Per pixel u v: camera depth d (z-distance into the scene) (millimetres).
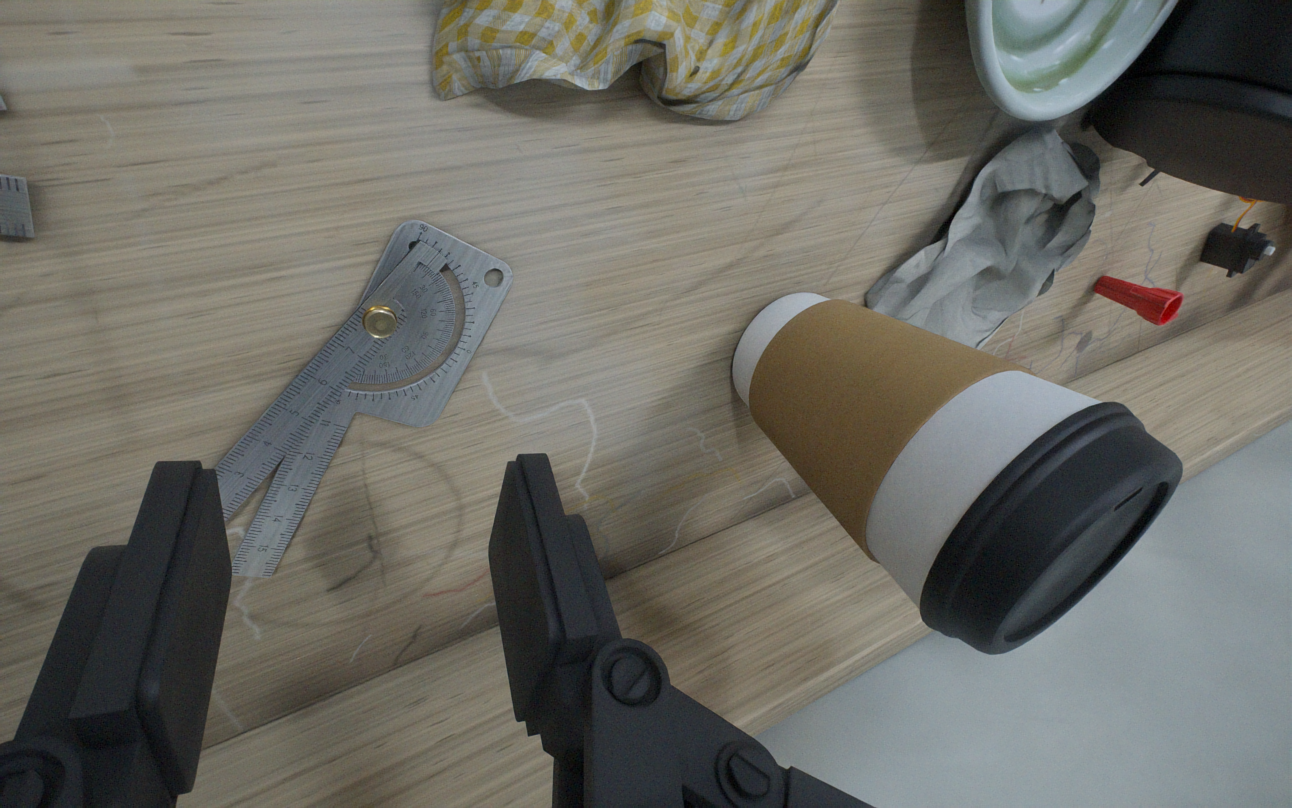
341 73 115
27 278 109
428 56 120
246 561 156
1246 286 392
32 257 108
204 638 91
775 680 197
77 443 126
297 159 119
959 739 198
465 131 130
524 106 133
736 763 87
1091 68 185
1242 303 403
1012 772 190
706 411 211
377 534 173
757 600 222
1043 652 223
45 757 64
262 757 180
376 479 163
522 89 131
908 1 165
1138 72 191
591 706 84
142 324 121
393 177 128
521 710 102
